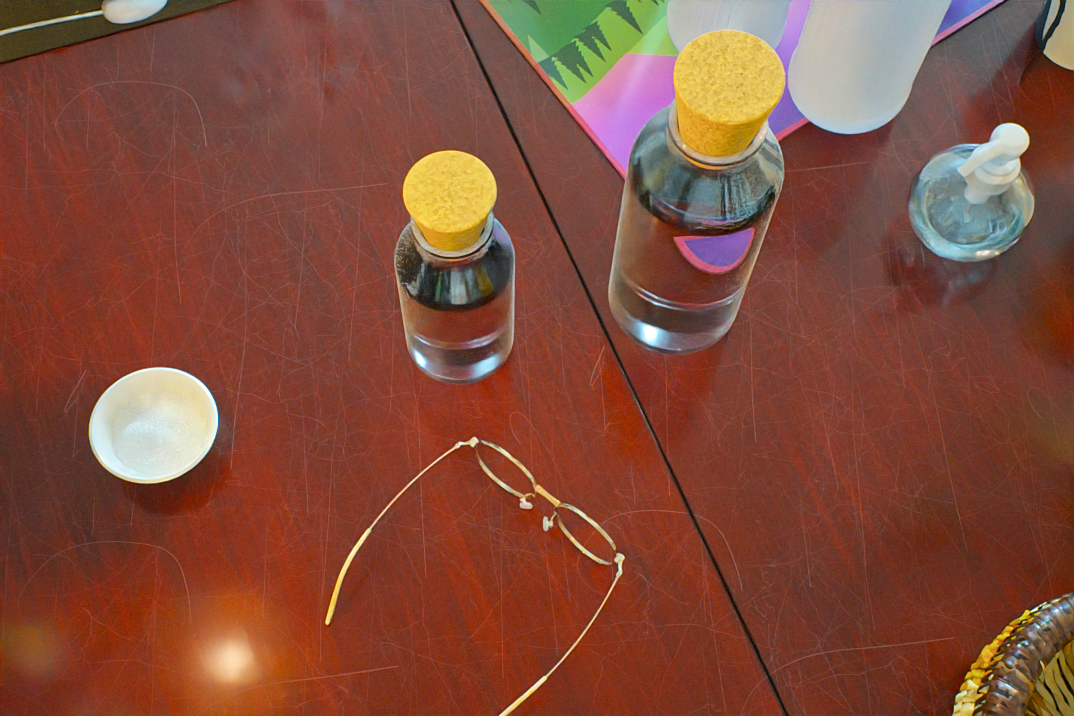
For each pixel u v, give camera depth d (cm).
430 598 91.9
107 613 91.0
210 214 102.1
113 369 97.3
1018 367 99.2
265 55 107.3
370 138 104.9
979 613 92.6
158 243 101.1
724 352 99.1
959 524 94.8
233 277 100.2
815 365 98.9
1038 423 97.7
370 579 92.2
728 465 95.9
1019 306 101.0
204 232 101.5
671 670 90.5
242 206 102.4
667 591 92.5
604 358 98.6
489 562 92.9
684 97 75.3
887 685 90.6
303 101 105.9
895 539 94.3
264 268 100.6
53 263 100.3
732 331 99.7
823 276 101.5
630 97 106.5
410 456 95.5
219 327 98.7
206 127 104.8
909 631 92.0
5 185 102.5
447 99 106.3
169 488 94.2
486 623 91.3
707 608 92.1
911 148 105.7
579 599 92.1
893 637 91.8
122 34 107.6
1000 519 95.0
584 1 109.6
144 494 94.0
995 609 92.7
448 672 90.1
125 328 98.5
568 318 99.7
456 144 104.9
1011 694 80.4
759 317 100.2
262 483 94.5
